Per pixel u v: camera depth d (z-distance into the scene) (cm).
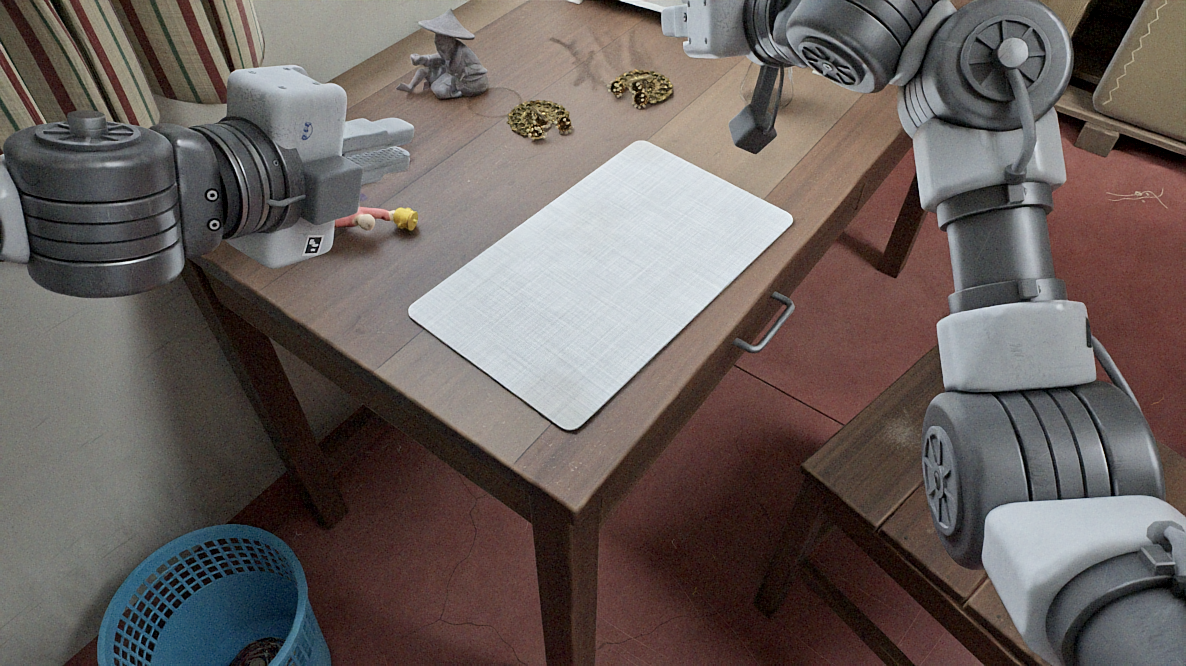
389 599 139.4
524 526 148.6
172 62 82.2
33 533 104.7
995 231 43.3
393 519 149.2
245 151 43.5
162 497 120.4
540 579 88.3
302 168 45.9
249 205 43.8
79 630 119.4
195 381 115.0
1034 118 42.5
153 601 129.6
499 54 111.5
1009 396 42.4
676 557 145.0
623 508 151.2
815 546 130.4
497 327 78.8
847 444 107.7
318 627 124.7
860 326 181.3
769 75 56.1
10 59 72.2
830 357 175.4
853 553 145.9
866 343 178.1
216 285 97.5
